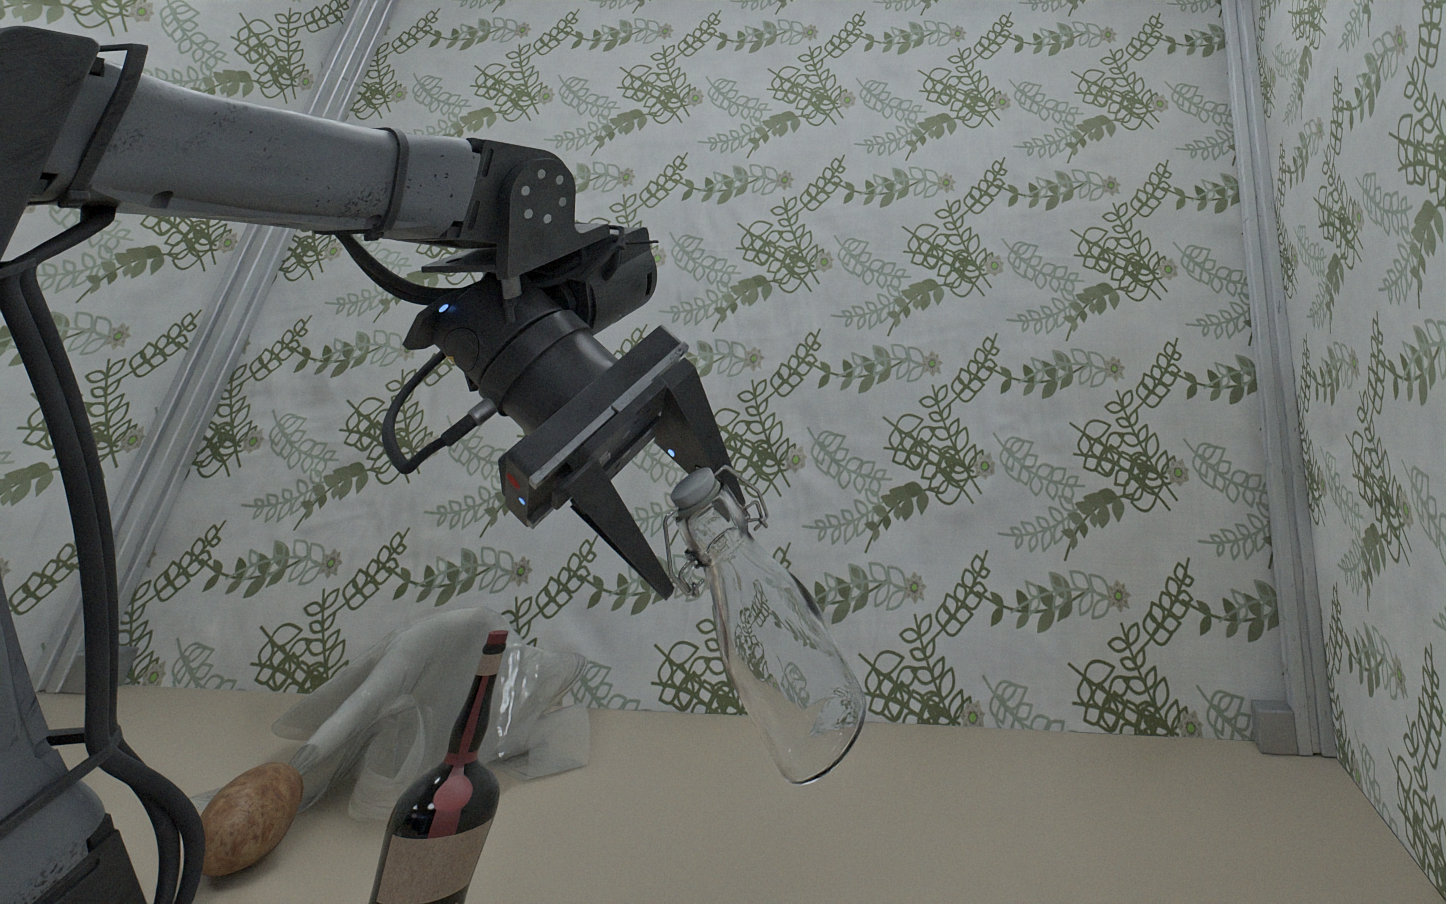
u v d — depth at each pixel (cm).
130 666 93.5
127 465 99.7
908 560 95.5
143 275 101.3
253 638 94.6
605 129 122.7
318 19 124.7
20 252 89.5
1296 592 89.4
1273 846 65.6
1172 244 111.3
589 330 49.8
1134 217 113.2
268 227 113.7
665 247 114.0
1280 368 100.4
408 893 49.4
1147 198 114.4
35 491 90.9
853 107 122.7
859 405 103.5
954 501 98.1
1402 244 67.5
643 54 128.5
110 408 97.9
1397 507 68.1
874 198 116.0
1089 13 128.6
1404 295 67.0
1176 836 66.7
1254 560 94.1
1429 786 61.8
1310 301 93.0
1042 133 119.6
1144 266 110.1
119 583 96.4
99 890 28.8
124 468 99.4
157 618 95.9
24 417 89.9
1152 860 63.1
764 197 116.8
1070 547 95.4
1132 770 78.6
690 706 90.0
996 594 93.6
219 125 34.7
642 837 64.2
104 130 30.6
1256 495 97.1
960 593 93.8
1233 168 115.9
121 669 92.6
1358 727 76.8
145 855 59.8
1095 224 113.0
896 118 121.6
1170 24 127.1
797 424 102.8
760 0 132.2
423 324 45.7
